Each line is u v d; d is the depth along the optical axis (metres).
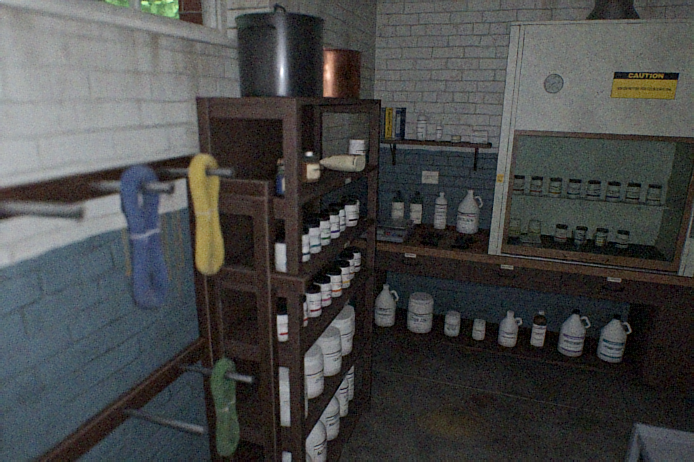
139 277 1.095
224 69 1.643
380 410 2.791
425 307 3.257
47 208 0.836
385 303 3.348
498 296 3.515
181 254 1.529
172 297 1.508
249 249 1.901
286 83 1.542
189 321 1.608
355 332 2.610
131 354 1.357
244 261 1.761
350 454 2.436
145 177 1.073
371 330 2.617
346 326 2.324
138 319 1.370
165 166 1.369
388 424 2.670
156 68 1.329
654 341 2.673
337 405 2.348
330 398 2.035
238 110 1.478
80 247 1.150
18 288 1.005
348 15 2.749
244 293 1.922
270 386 1.609
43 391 1.089
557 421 2.702
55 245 1.082
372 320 2.609
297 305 1.590
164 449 1.545
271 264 1.497
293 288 1.476
